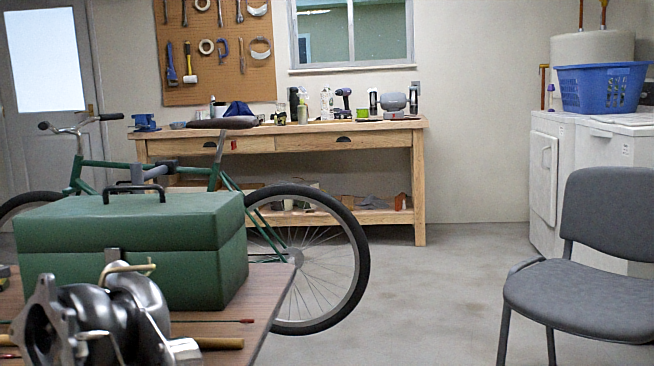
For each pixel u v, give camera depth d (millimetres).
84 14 4393
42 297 673
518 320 2590
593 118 2639
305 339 2504
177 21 4300
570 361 2200
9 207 2300
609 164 2387
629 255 1885
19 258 1042
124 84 4464
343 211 2149
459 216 4377
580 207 1994
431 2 4095
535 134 3304
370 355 2328
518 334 2450
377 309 2794
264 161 4462
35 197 2278
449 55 4153
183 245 1001
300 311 2817
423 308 2779
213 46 4284
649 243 1834
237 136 3812
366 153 4361
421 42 4157
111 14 4368
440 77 4190
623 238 1898
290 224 3904
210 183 2195
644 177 1851
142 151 3895
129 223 1004
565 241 2050
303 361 2305
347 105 3977
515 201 4307
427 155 4312
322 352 2375
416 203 3756
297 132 3705
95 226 1012
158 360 690
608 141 2391
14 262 3910
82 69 4480
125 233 1008
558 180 2988
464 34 4113
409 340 2445
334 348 2405
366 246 2173
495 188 4304
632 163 2161
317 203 2167
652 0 3543
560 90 3299
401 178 4369
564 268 1893
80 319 659
